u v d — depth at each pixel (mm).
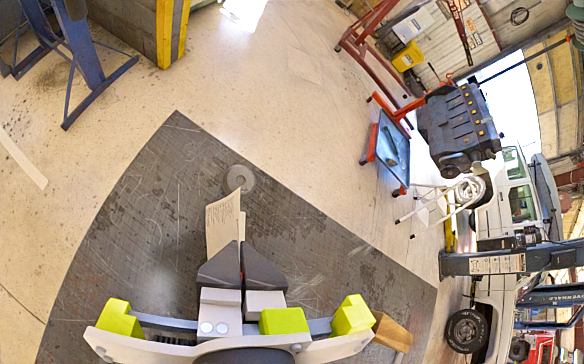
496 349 1309
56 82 617
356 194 1658
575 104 1531
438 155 1212
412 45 2752
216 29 1331
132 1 625
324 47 2070
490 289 1904
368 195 1745
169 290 186
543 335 2582
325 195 1469
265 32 1617
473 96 1122
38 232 476
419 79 3385
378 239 1680
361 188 1714
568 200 2436
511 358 3147
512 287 1619
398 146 1976
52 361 73
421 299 446
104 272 150
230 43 1369
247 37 1481
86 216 654
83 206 654
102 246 156
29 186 480
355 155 1786
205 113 1134
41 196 519
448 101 1366
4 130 391
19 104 457
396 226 1888
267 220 276
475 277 1889
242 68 1368
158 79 1006
